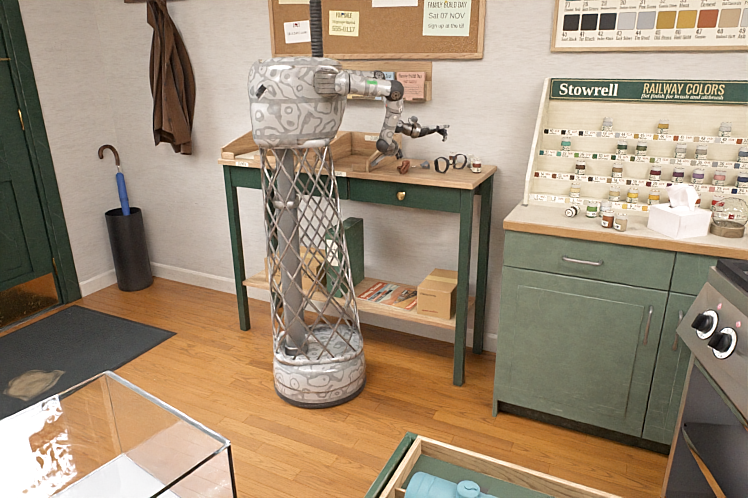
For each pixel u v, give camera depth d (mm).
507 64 2200
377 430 2096
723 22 1842
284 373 2224
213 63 2838
